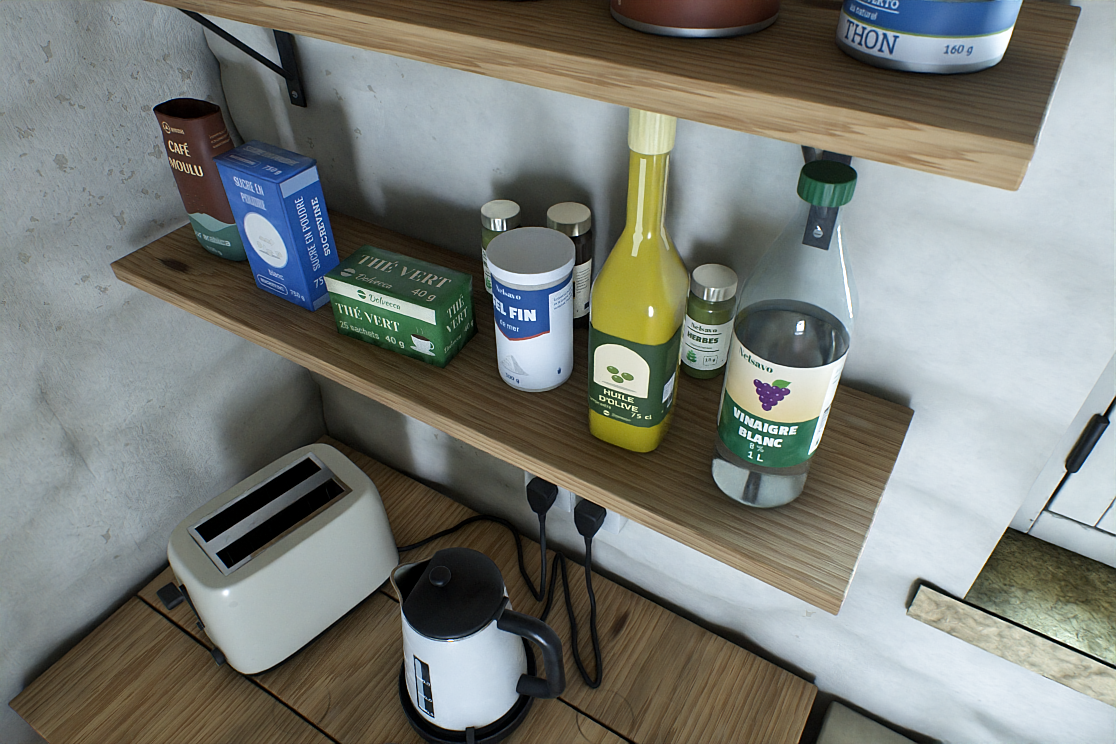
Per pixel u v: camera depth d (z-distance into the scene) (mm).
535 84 424
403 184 884
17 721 1039
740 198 660
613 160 705
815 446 561
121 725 961
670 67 385
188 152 794
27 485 924
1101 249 532
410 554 1153
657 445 641
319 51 842
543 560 1045
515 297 633
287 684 999
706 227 694
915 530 772
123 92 864
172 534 954
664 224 537
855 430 660
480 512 1242
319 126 907
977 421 667
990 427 664
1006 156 319
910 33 363
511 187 796
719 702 974
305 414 1327
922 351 654
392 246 901
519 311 642
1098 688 747
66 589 1032
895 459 634
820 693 1019
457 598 841
